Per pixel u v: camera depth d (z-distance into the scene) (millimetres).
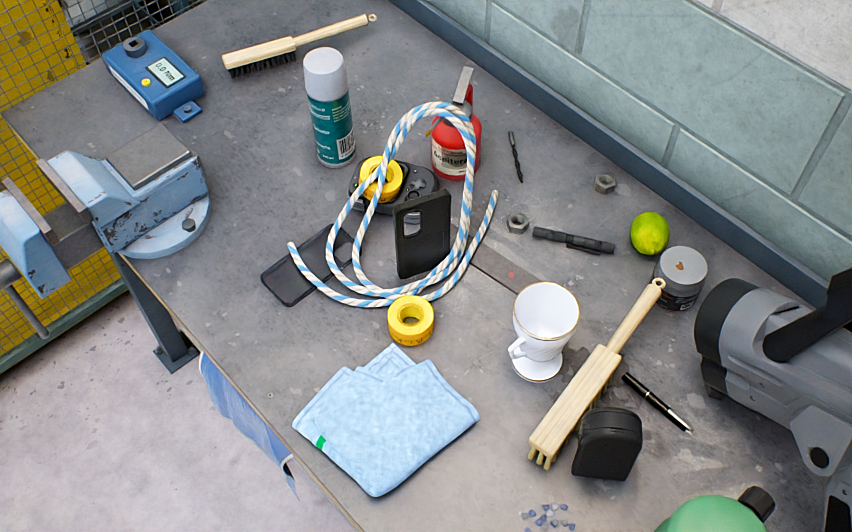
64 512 1956
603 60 1298
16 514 1955
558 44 1362
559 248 1280
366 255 1277
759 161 1175
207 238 1299
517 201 1332
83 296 2164
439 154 1318
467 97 1352
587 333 1195
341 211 1282
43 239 1136
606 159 1379
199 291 1244
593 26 1272
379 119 1437
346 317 1216
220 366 1175
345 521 1936
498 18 1437
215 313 1223
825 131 1066
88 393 2128
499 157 1385
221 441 2051
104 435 2064
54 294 2088
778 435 1105
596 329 1199
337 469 1087
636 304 1137
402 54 1528
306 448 1103
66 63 1712
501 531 1039
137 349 2198
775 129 1122
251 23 1582
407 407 1100
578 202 1329
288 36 1560
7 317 2026
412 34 1558
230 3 1615
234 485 1988
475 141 1239
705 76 1161
